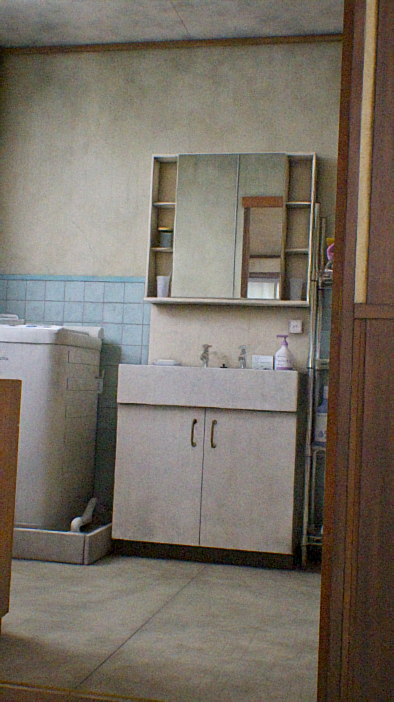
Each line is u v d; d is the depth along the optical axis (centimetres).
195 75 432.3
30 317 444.8
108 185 439.3
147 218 433.8
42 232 445.8
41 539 364.2
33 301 444.9
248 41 425.5
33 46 450.6
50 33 432.6
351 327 190.0
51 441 371.7
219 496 371.2
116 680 223.5
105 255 437.6
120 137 439.3
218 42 428.9
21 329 375.3
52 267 443.6
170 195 430.7
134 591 318.6
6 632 260.9
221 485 371.2
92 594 311.4
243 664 241.0
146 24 416.2
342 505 188.4
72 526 370.2
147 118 436.6
